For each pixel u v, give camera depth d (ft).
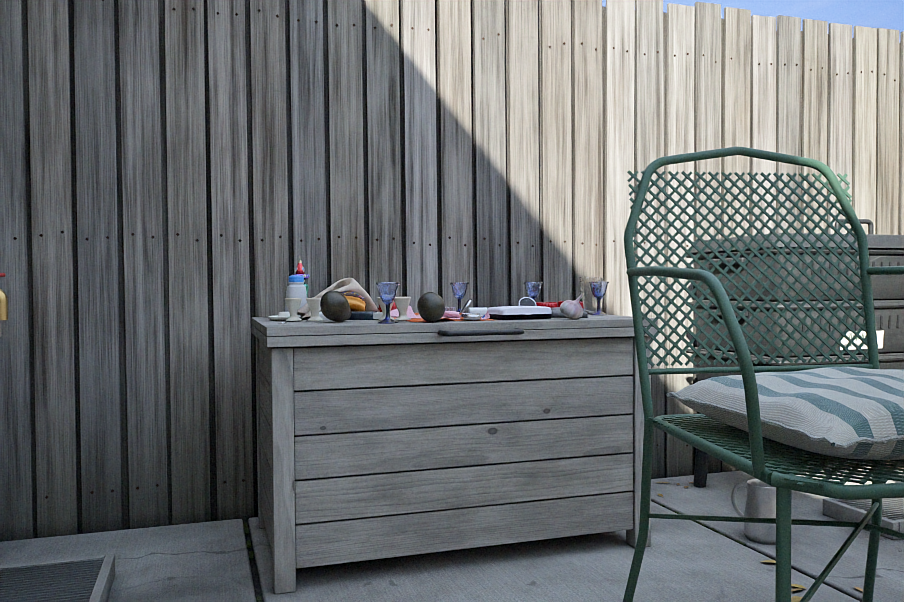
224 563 5.842
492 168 7.750
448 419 5.616
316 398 5.316
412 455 5.539
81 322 6.631
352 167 7.320
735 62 8.609
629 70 8.205
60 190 6.556
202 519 6.976
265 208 7.083
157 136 6.773
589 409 5.969
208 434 6.975
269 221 7.096
